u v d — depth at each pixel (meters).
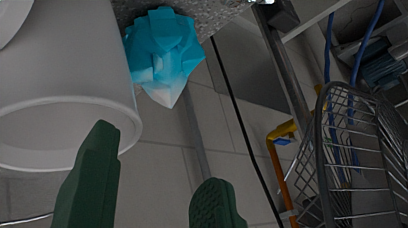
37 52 0.150
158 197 0.735
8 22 0.137
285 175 1.037
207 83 1.036
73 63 0.154
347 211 0.443
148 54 0.257
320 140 0.311
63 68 0.150
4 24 0.136
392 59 1.753
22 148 0.205
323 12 1.376
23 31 0.155
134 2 0.258
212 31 0.314
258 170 0.615
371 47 1.831
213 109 1.003
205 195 0.191
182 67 0.269
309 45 1.775
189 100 0.893
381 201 0.359
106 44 0.173
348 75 2.340
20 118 0.210
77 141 0.222
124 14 0.268
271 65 1.417
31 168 0.207
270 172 1.081
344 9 1.780
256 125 1.136
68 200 0.127
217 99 1.038
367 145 0.491
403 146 0.380
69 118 0.226
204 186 0.195
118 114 0.210
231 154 0.976
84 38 0.163
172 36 0.241
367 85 1.879
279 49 0.563
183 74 0.281
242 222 0.172
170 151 0.815
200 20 0.296
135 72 0.252
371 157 0.481
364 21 1.919
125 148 0.210
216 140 0.954
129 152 0.730
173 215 0.744
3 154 0.192
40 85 0.144
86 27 0.168
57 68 0.149
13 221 0.406
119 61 0.178
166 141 0.819
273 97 1.303
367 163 0.468
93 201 0.124
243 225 0.171
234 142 1.009
